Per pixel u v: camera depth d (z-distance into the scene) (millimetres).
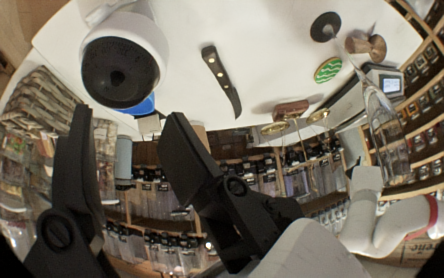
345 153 1438
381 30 157
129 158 527
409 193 304
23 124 123
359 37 190
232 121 530
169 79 273
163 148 68
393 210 74
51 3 310
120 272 757
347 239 117
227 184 50
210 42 208
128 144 544
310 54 245
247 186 51
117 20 80
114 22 78
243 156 1393
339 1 132
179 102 360
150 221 1326
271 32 198
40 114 121
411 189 321
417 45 143
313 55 248
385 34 162
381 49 155
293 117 464
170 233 1053
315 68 288
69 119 209
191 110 409
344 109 367
